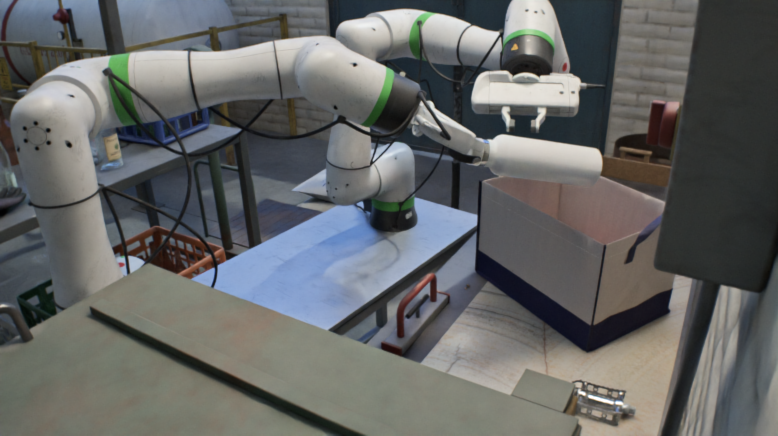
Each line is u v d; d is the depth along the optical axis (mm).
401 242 1726
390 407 521
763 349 363
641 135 3531
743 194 395
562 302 1212
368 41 1404
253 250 1704
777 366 304
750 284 416
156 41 3658
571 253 1154
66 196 826
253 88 1000
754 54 358
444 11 4016
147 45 3606
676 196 421
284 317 651
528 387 538
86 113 852
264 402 529
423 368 568
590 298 1134
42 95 781
